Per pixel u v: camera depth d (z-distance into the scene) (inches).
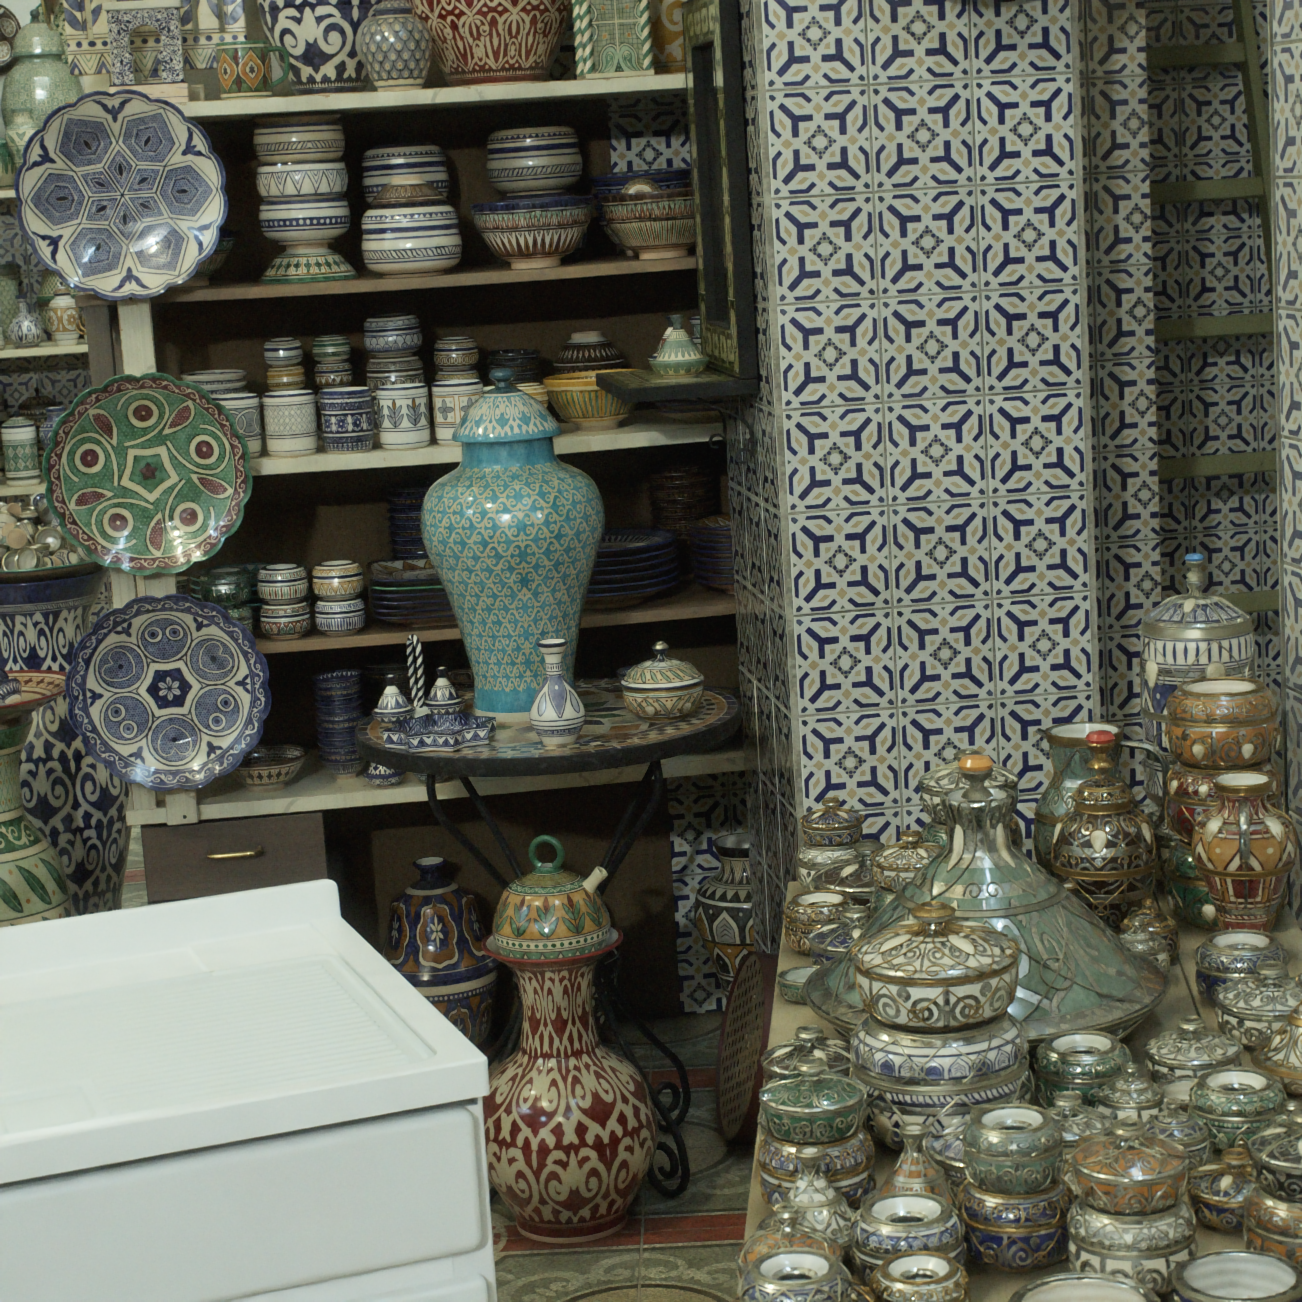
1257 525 220.29
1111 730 124.58
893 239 153.53
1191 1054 98.16
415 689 162.94
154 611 166.66
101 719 167.84
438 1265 85.07
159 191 163.41
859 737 158.18
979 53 152.41
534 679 158.78
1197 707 116.62
